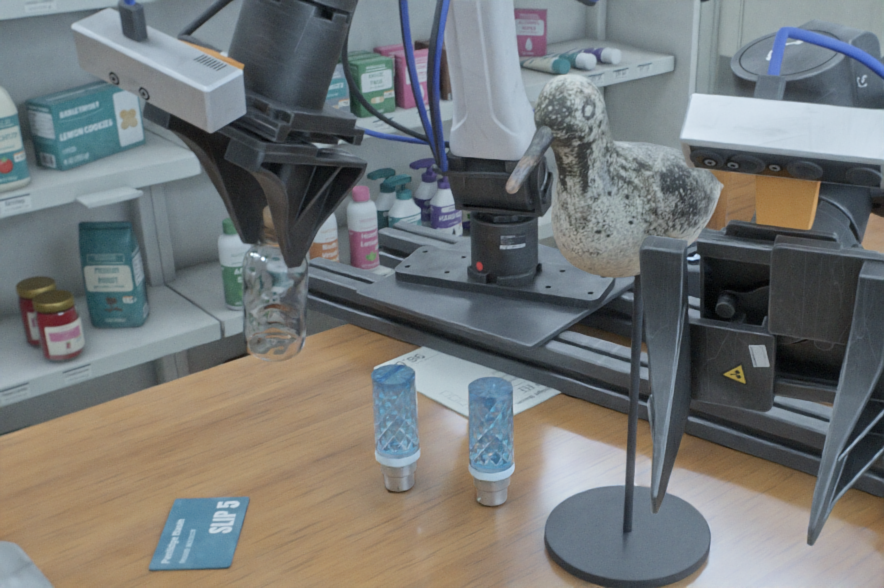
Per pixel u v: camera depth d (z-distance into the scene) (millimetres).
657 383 547
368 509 869
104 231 2129
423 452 940
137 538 834
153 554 818
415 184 2775
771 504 880
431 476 909
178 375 2475
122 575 797
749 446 937
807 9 4949
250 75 638
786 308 547
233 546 824
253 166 618
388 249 1269
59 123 1961
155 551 818
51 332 2034
